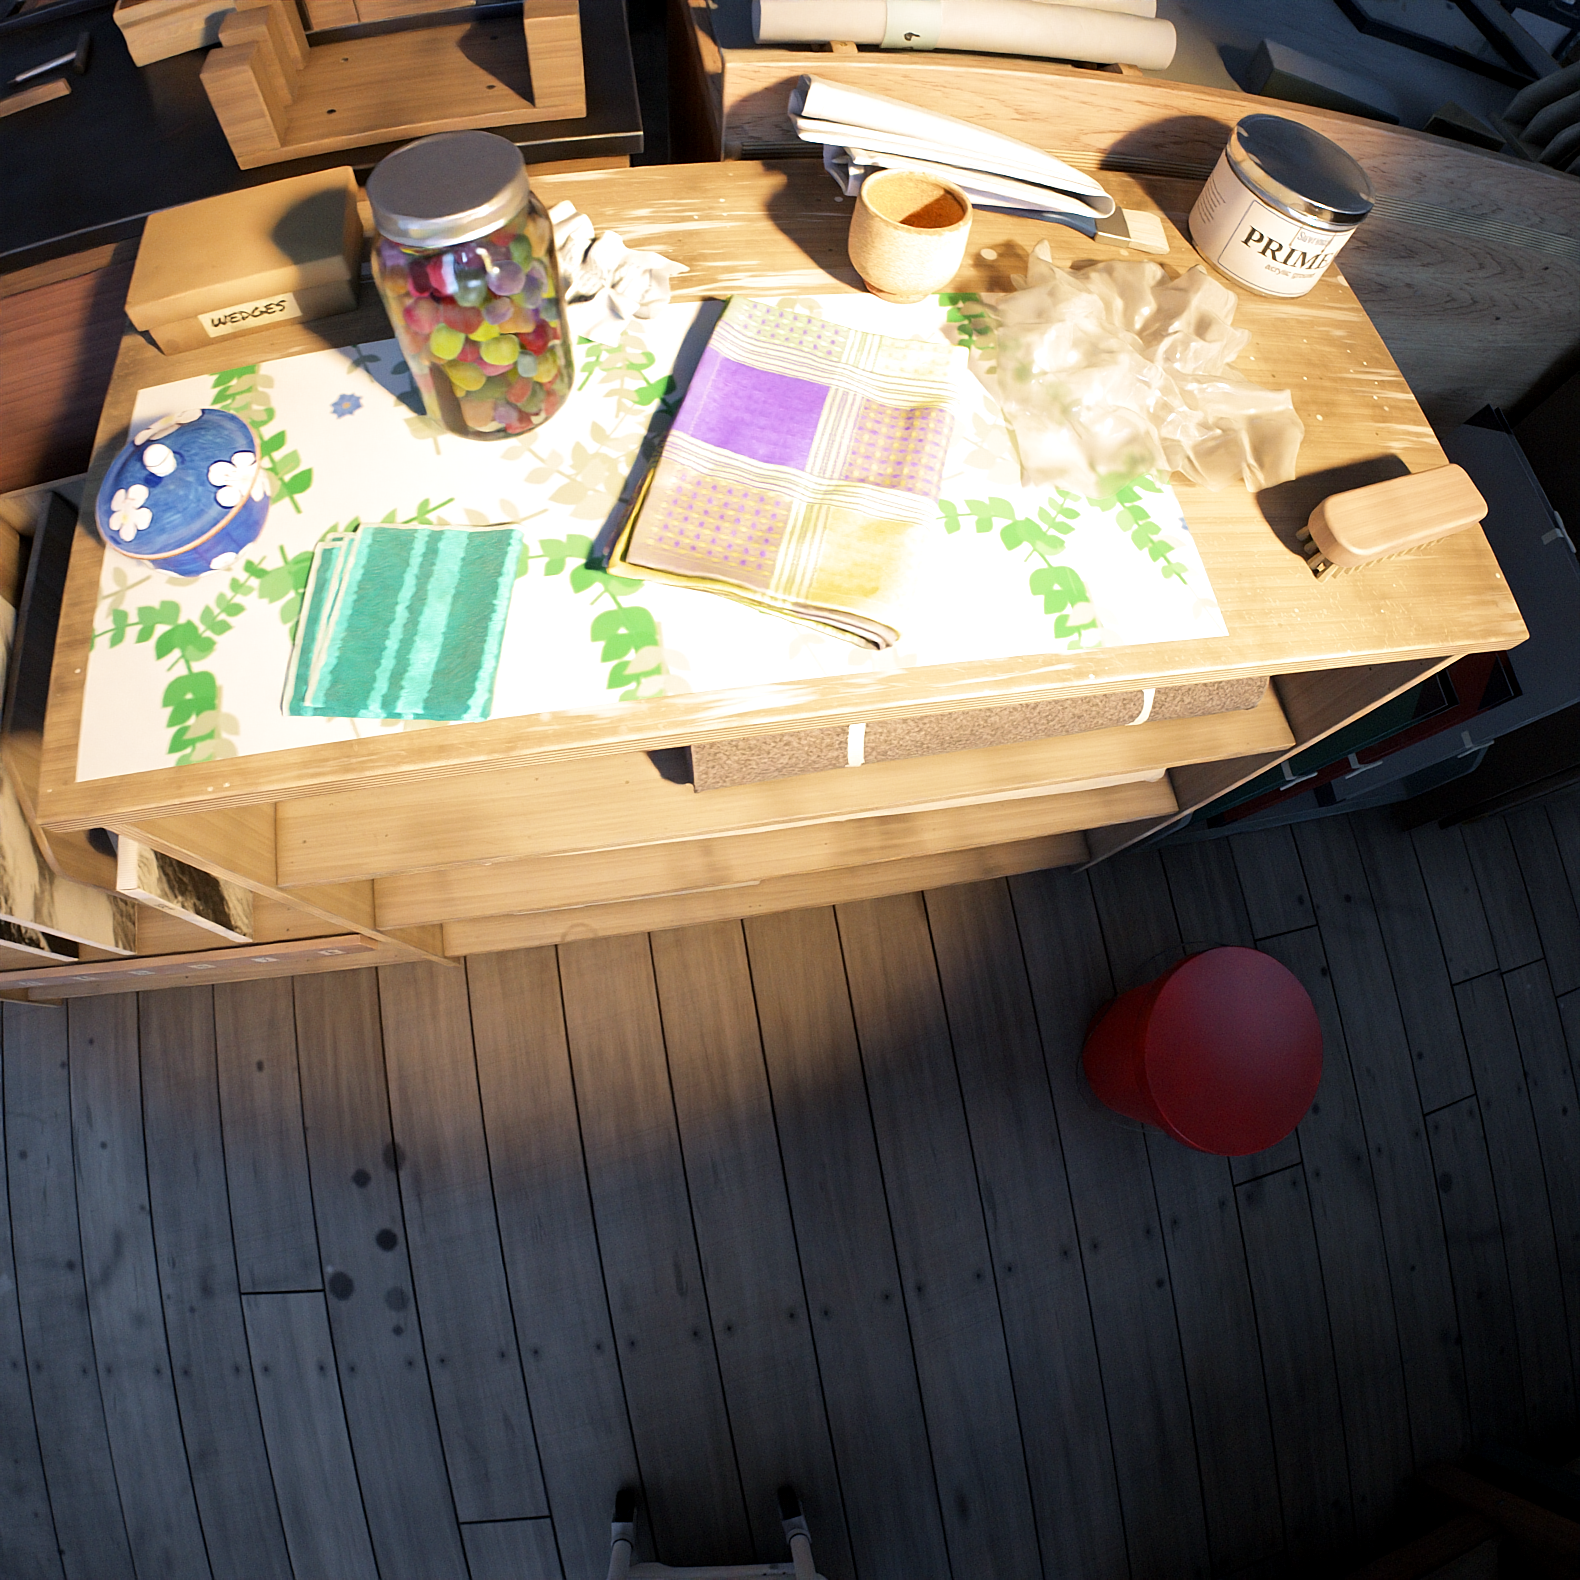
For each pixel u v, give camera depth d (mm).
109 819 436
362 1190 1165
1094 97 618
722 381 524
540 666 473
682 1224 1195
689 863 985
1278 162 545
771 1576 930
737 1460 1094
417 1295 1127
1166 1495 1102
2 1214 1076
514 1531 1027
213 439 422
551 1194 1192
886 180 532
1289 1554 1070
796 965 1325
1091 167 692
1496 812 1309
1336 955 1397
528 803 735
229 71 506
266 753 446
